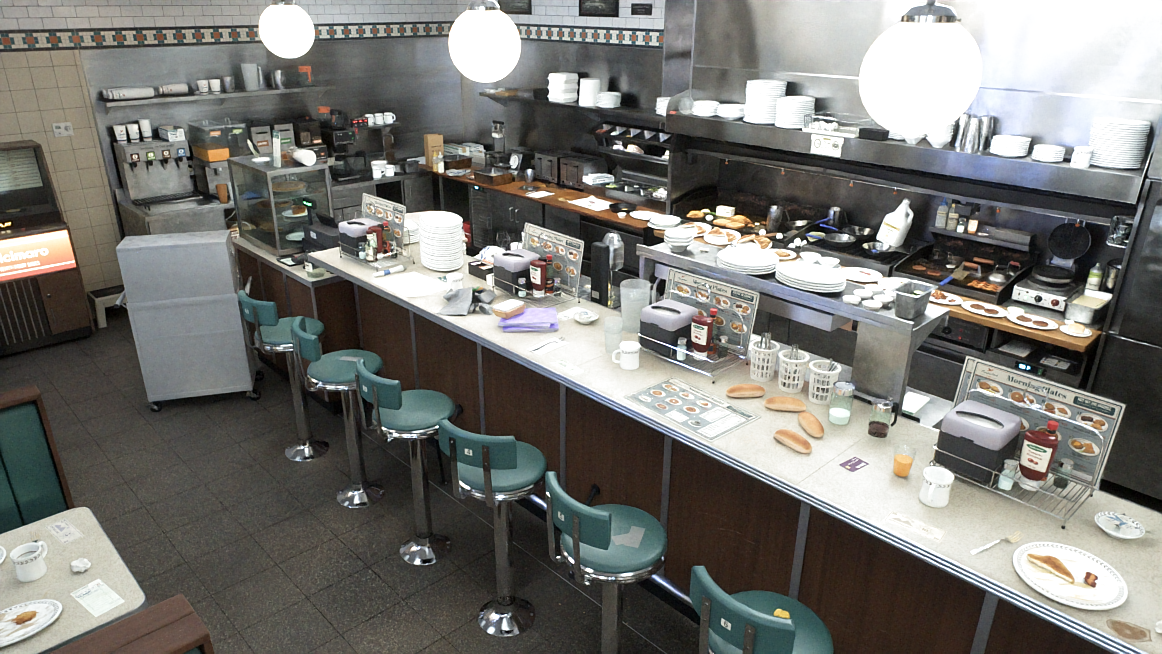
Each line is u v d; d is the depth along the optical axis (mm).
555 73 7085
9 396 3030
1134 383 3908
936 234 5119
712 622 2135
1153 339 3800
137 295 4790
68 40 5995
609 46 6820
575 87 7090
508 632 3327
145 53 6369
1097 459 2331
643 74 6634
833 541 2707
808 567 2818
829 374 2858
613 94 6651
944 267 4880
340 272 4328
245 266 5433
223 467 4499
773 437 2694
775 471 2501
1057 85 4102
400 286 4072
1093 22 3920
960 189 4620
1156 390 3848
